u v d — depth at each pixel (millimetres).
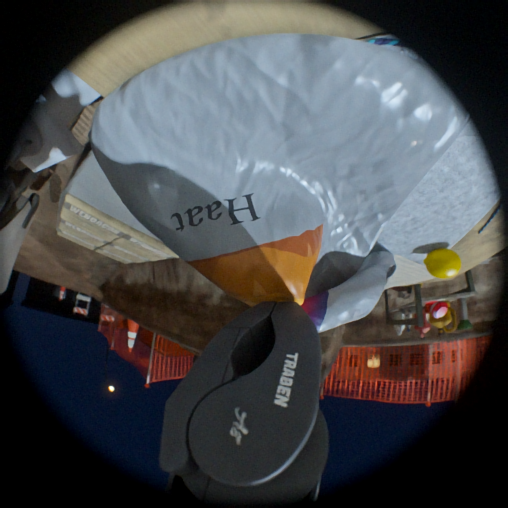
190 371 73
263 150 114
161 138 98
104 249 1226
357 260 190
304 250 135
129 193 124
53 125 102
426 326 982
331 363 1107
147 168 114
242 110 81
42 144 120
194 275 1713
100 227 796
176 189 124
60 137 119
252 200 133
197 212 127
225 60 56
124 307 2818
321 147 100
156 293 2186
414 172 86
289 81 60
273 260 127
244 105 77
